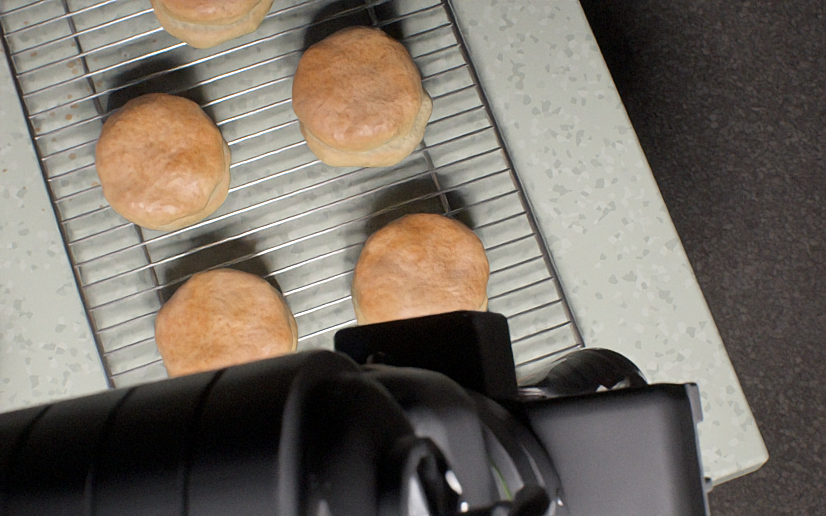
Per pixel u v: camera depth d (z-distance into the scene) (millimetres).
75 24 953
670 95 1756
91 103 940
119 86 923
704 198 1725
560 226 919
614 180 926
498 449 324
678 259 913
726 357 899
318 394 248
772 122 1747
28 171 929
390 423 254
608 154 930
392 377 292
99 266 914
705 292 1698
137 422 244
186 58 947
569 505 366
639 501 362
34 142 915
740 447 885
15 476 244
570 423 366
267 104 939
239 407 239
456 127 935
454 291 847
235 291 849
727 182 1729
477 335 383
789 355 1680
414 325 385
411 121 883
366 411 248
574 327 885
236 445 234
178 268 914
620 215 920
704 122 1747
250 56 947
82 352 901
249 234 919
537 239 899
